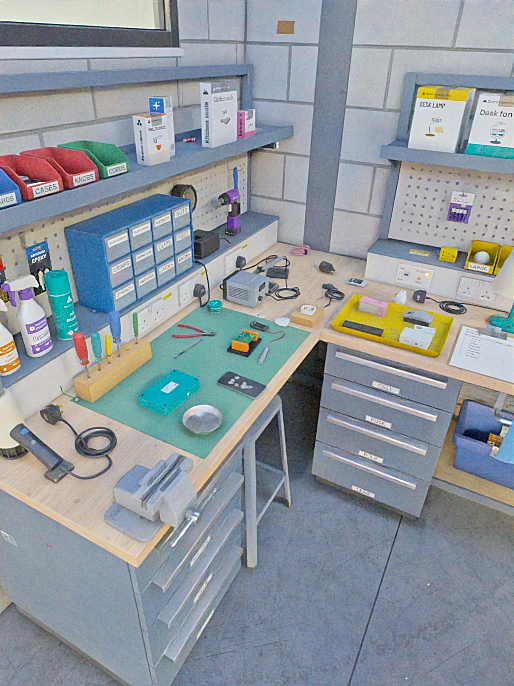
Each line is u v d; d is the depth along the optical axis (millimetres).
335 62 1997
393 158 1814
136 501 951
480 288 1930
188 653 1534
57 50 1328
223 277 2105
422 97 1701
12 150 1292
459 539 2048
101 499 1092
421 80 1843
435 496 2240
